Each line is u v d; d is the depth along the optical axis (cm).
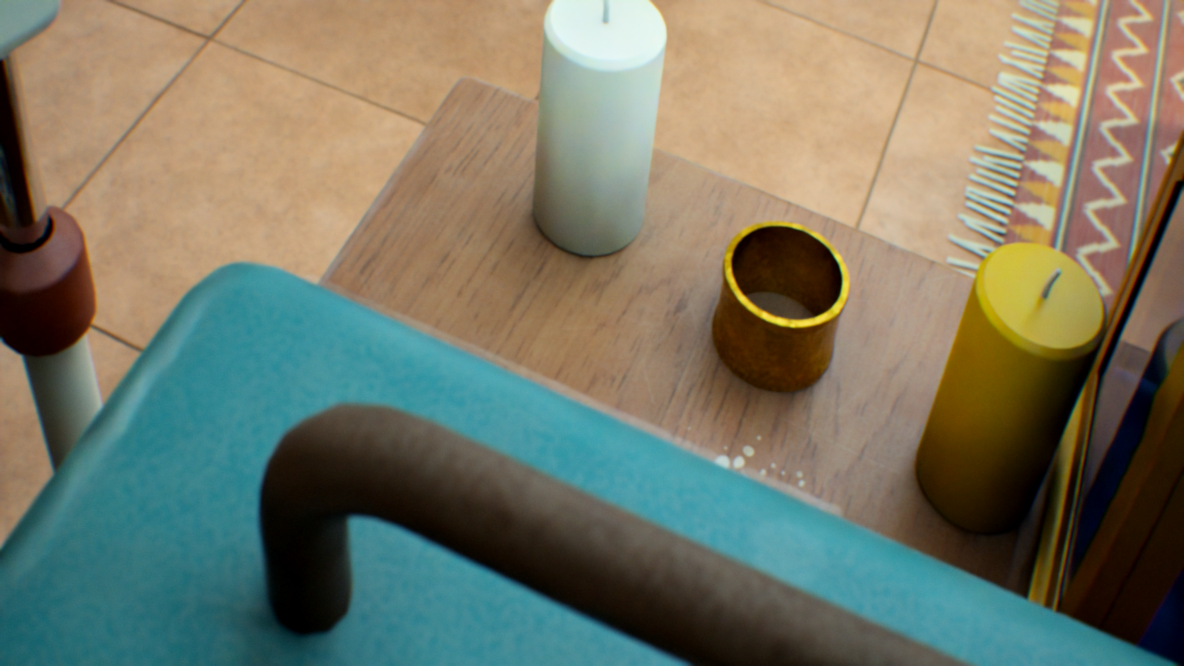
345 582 20.3
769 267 49.7
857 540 22.5
